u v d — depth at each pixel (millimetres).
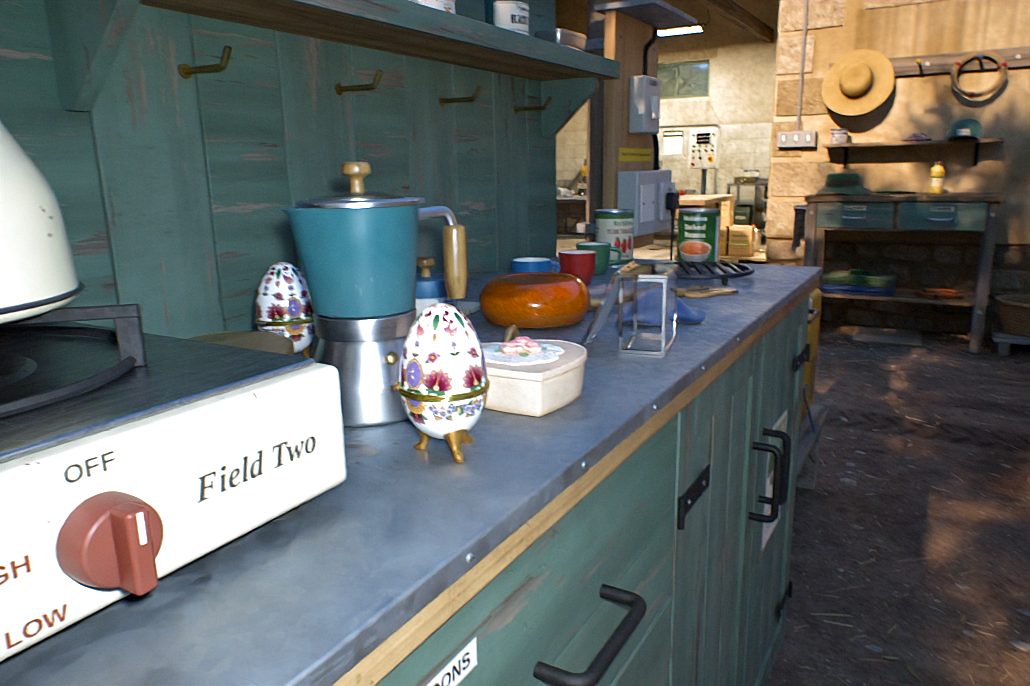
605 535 591
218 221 866
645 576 691
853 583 1888
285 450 385
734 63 10243
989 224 3953
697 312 910
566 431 543
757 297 1073
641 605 567
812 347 2264
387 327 556
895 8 4385
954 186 4421
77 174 723
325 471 412
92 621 323
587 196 1720
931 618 1739
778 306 1041
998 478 2495
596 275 1323
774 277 1259
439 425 477
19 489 274
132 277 782
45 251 366
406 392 478
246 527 368
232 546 385
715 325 892
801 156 4813
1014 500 2331
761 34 9359
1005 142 4252
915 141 4327
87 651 303
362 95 1051
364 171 555
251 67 884
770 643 1420
